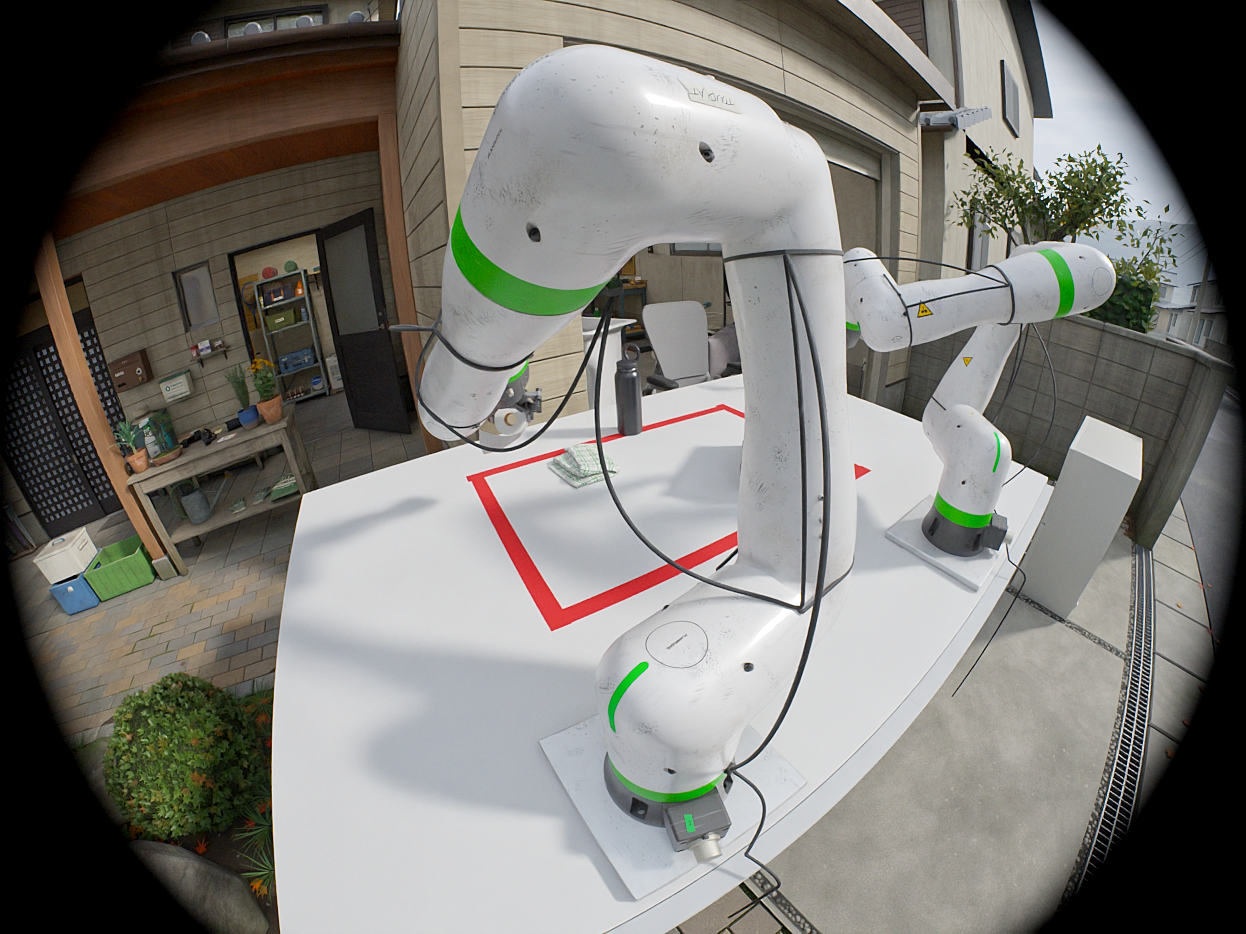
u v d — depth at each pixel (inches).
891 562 29.27
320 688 21.24
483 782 17.20
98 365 86.66
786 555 14.76
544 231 8.24
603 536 35.28
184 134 45.48
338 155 111.73
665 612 14.48
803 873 31.02
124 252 79.26
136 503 64.41
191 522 80.26
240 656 56.69
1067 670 42.98
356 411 152.20
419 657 24.33
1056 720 36.97
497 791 16.82
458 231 9.69
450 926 10.64
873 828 33.66
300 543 35.08
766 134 8.26
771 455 14.24
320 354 212.87
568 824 15.42
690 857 13.35
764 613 13.72
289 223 113.51
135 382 93.63
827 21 58.95
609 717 12.21
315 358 205.56
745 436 15.51
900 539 30.64
